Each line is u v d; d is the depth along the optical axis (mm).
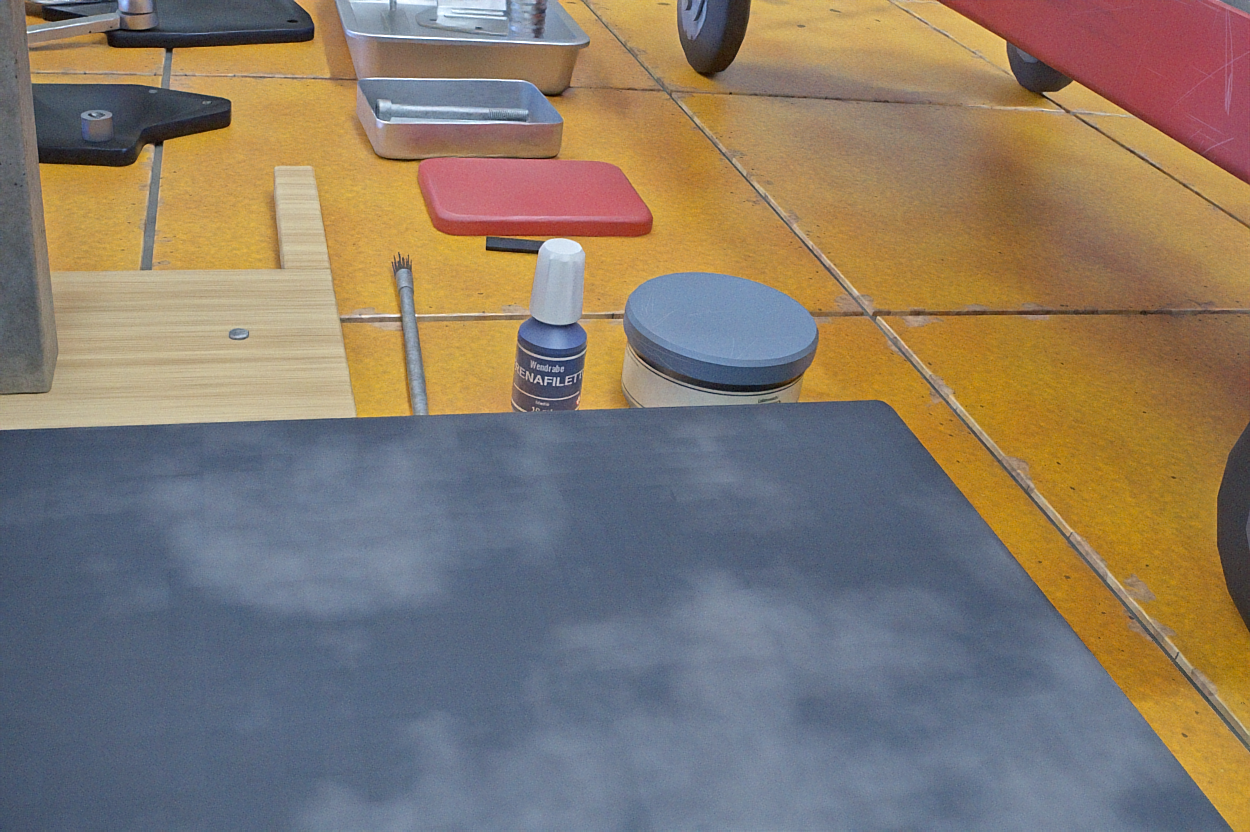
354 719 311
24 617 325
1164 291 694
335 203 650
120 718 300
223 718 305
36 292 415
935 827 304
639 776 307
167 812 279
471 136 715
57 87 721
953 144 869
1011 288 668
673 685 336
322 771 295
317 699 315
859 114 900
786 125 855
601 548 382
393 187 677
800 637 359
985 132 905
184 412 437
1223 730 391
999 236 730
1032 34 448
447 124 706
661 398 491
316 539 369
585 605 359
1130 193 833
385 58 795
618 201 673
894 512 419
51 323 441
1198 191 859
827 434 456
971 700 345
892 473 439
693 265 639
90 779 284
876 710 337
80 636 322
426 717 315
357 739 305
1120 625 431
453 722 314
